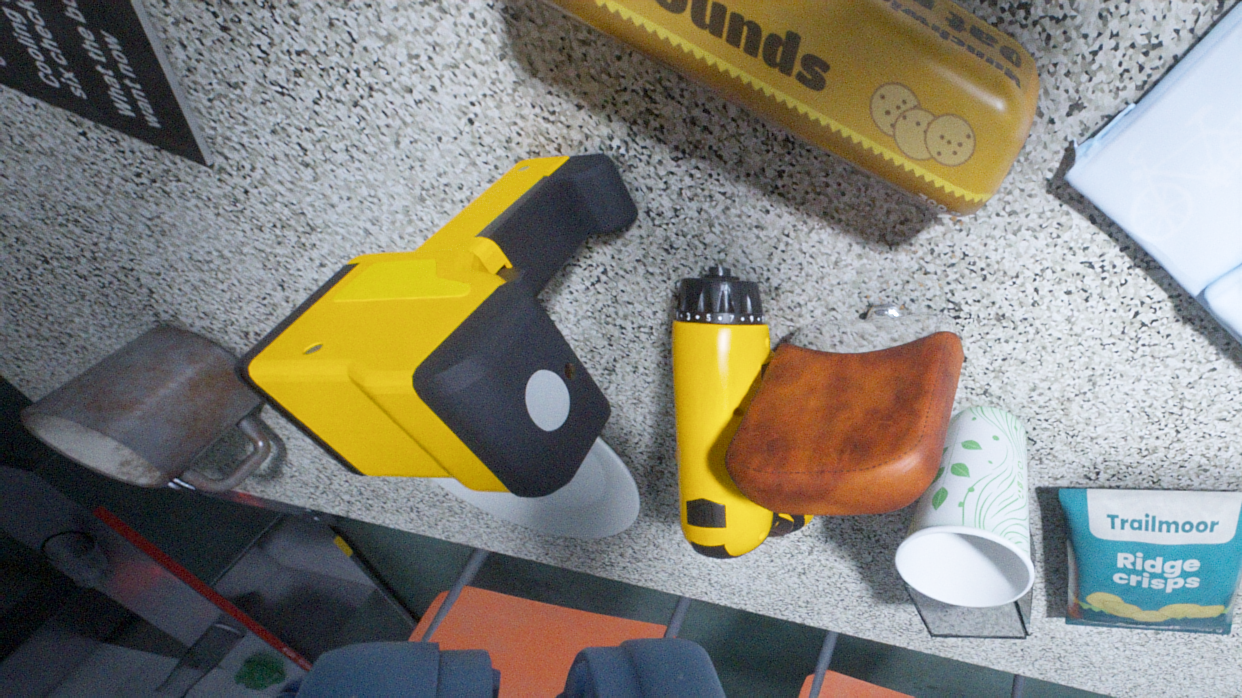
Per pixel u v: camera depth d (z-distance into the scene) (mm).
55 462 1432
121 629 3137
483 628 1040
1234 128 281
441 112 342
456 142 354
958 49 240
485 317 221
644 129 333
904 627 690
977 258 358
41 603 2883
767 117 262
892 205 343
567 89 323
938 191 270
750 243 373
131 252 452
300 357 224
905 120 250
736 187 349
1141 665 674
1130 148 292
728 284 358
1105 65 281
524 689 1003
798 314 405
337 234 413
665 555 653
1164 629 574
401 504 656
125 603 1942
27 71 355
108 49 339
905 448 292
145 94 355
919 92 242
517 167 343
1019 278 364
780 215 357
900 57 236
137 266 461
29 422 457
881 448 297
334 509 685
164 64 342
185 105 359
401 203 388
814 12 229
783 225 361
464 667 50
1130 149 292
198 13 323
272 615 2299
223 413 511
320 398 229
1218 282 332
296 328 238
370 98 342
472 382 208
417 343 219
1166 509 449
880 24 233
